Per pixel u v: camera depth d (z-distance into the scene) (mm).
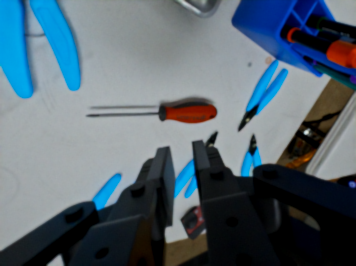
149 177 81
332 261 52
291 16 194
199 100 264
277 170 71
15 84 149
